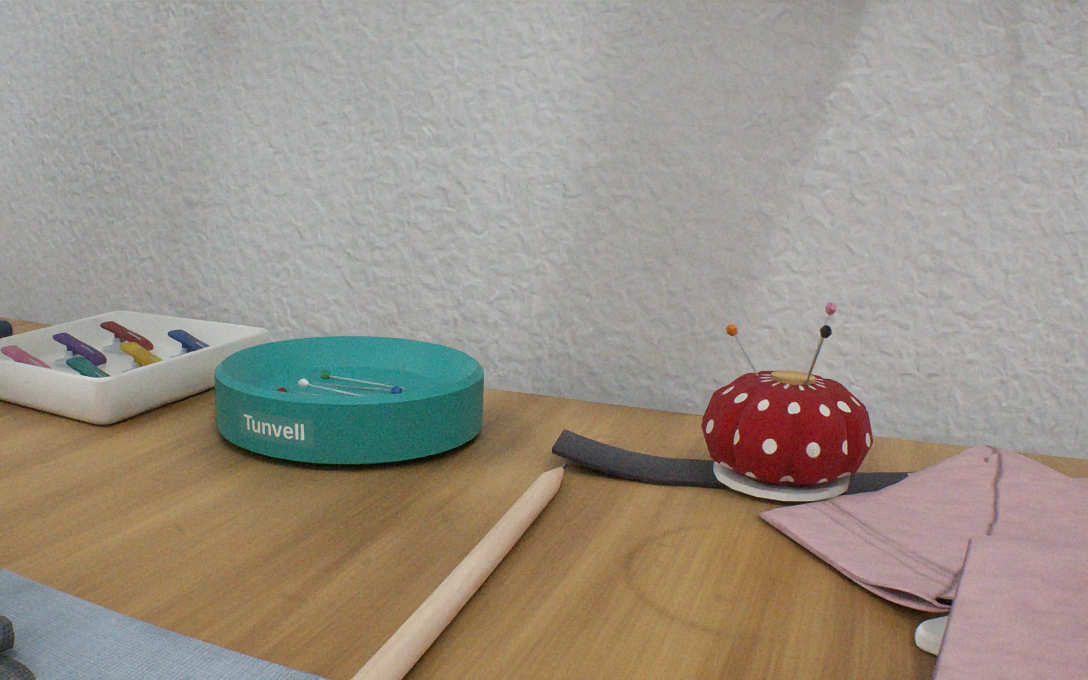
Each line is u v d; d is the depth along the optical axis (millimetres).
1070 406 329
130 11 463
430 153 413
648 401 397
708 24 358
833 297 360
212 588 202
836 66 343
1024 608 160
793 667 176
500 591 210
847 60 340
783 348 372
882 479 283
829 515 249
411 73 409
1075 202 315
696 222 376
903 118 337
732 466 273
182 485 264
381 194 426
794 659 179
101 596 191
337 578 212
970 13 317
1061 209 318
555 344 408
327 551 227
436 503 263
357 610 197
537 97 390
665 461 299
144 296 491
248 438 289
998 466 256
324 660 175
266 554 222
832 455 256
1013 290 332
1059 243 321
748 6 351
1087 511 234
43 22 491
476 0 392
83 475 264
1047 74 310
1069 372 328
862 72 339
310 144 435
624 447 318
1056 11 303
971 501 250
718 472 282
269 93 438
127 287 495
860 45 337
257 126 444
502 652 183
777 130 356
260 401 283
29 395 324
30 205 517
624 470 287
